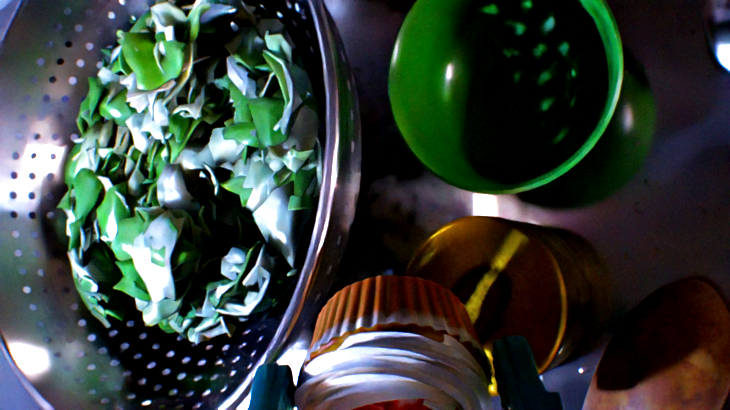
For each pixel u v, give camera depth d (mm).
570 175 309
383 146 362
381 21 367
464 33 318
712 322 233
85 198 373
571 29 295
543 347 260
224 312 312
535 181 264
